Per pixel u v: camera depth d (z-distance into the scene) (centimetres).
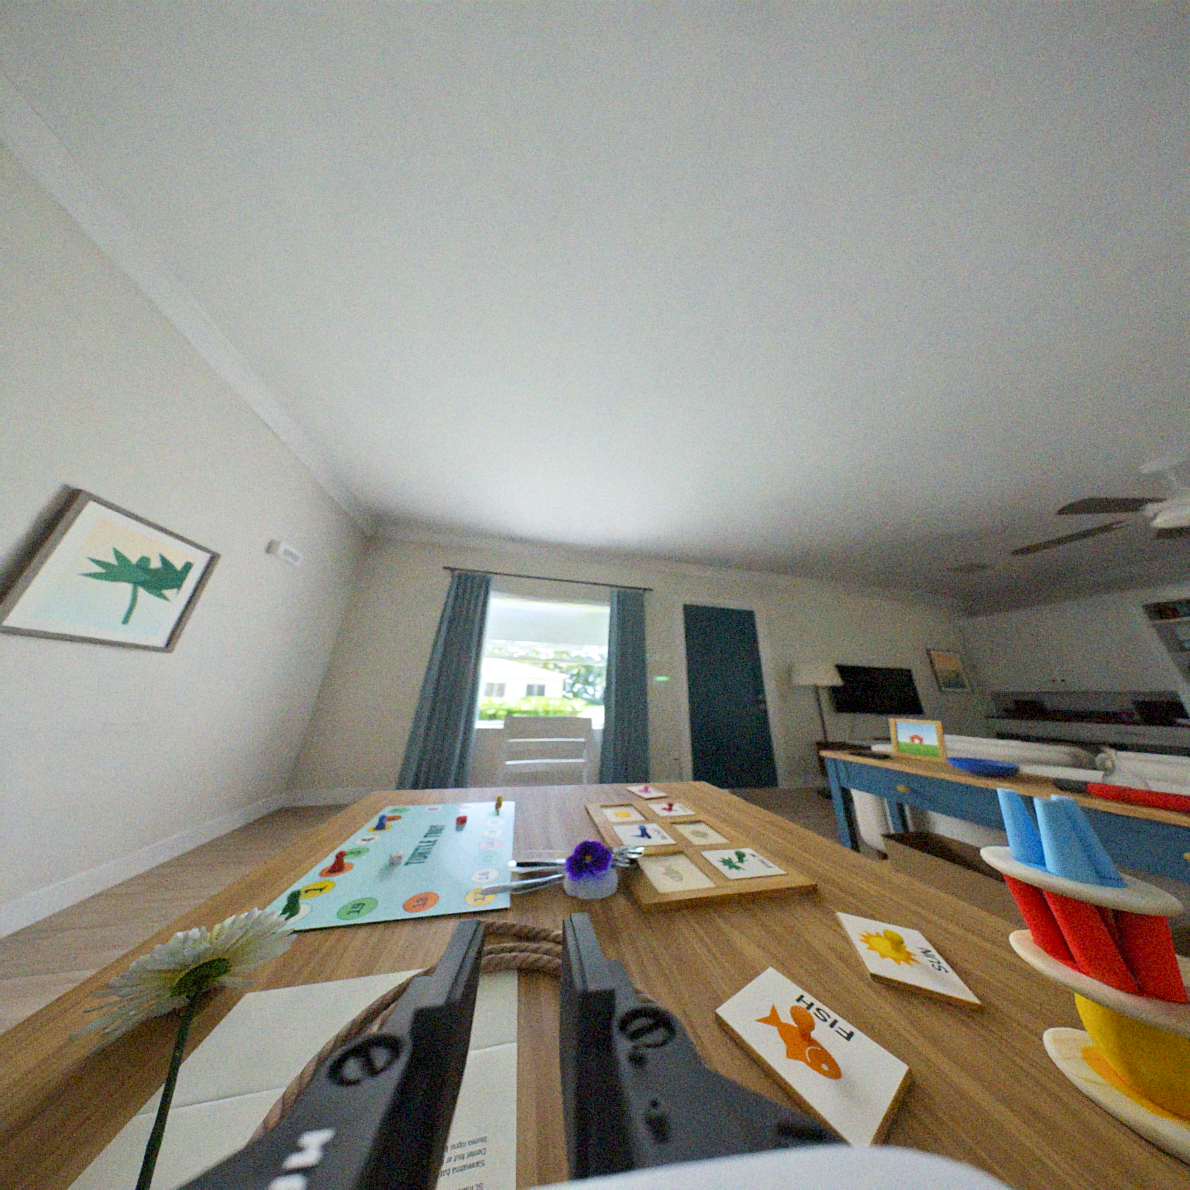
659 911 34.7
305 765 221.9
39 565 94.9
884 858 154.4
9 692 93.8
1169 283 108.3
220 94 78.7
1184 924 77.0
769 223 97.3
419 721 237.3
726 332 126.4
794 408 158.1
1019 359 133.1
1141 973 19.4
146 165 89.7
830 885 40.6
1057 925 22.3
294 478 191.0
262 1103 17.7
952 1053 21.3
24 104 80.0
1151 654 286.5
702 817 60.8
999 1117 18.0
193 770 151.0
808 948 30.0
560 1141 16.5
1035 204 92.2
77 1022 21.6
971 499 223.1
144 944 28.3
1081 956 20.4
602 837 51.8
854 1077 19.3
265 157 87.8
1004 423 163.1
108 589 112.0
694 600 337.2
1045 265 104.8
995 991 26.0
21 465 91.2
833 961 28.6
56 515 98.4
